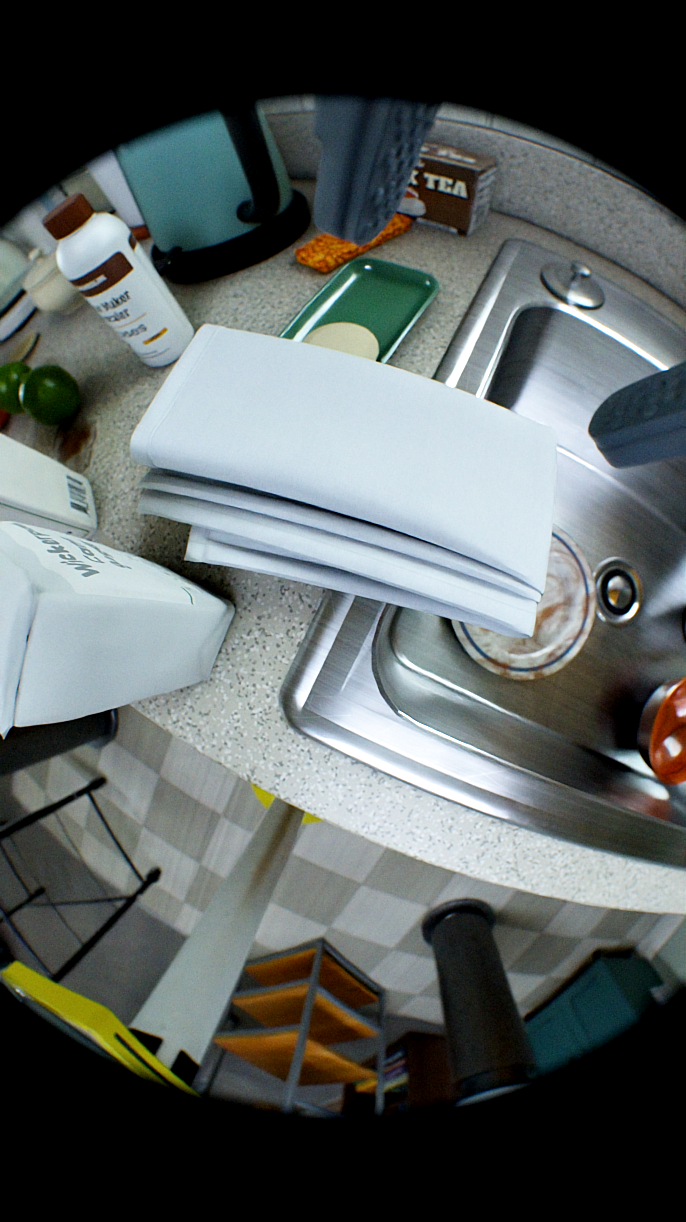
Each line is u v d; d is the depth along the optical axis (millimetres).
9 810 1239
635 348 193
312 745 204
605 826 179
